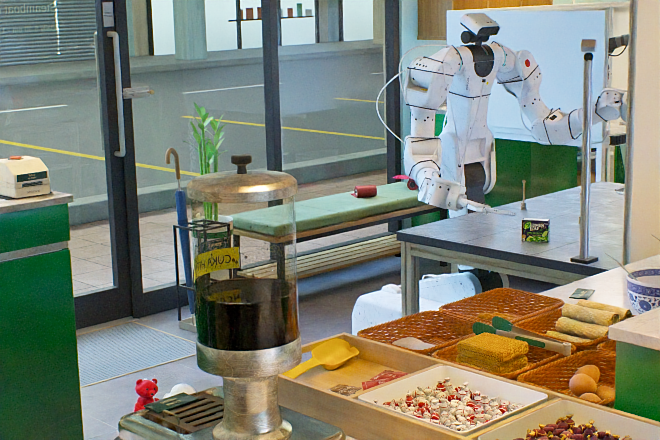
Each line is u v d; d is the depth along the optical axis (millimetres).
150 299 5751
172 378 4825
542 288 6065
